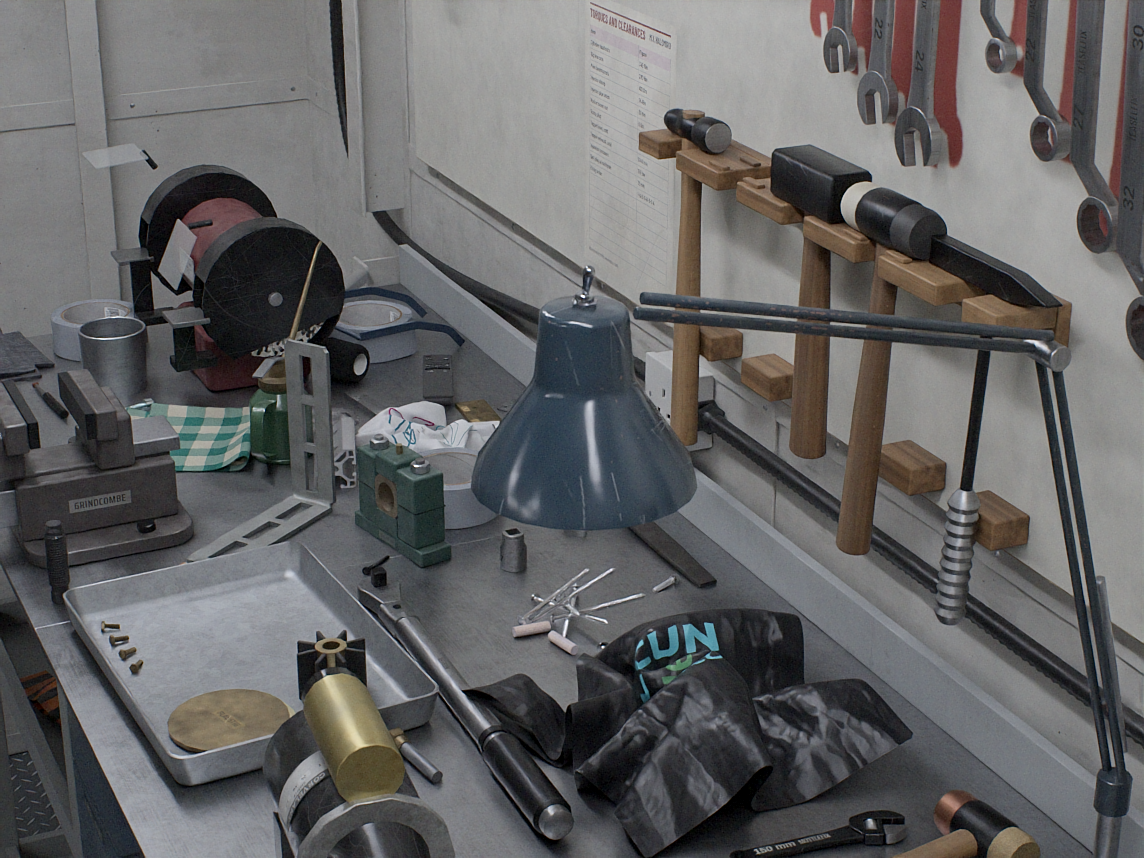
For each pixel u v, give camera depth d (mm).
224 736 1768
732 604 2012
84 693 1852
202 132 3185
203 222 2372
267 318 2428
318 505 2205
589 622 1977
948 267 1611
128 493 2124
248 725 1785
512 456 1208
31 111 3060
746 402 2094
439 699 1844
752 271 1992
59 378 2154
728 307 1242
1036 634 1704
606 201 2262
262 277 2407
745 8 1922
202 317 2397
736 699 1675
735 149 1948
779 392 1929
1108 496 1552
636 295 2234
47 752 2412
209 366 2466
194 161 3196
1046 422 1404
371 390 2523
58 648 1927
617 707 1725
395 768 1459
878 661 1878
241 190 2624
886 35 1677
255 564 2044
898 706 1835
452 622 1977
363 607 1929
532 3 2355
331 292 2451
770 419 2046
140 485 2127
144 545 2109
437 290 2762
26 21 3014
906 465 1735
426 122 2724
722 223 2031
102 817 1936
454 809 1682
